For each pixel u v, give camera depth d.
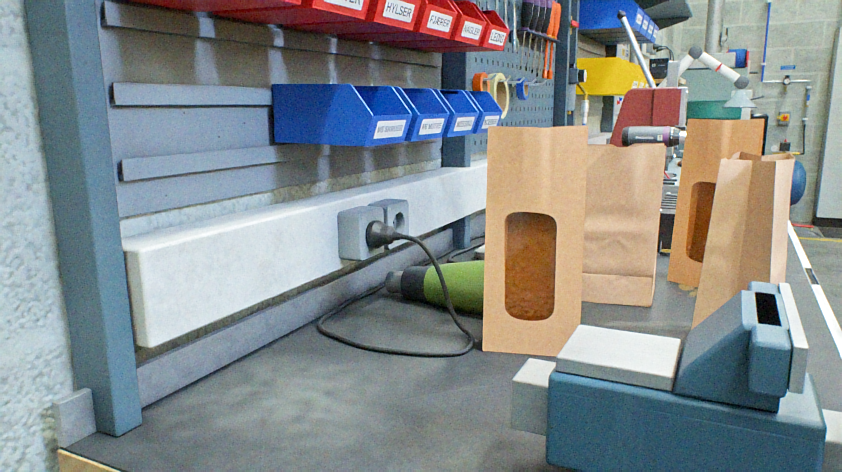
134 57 0.628
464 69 1.275
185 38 0.684
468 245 1.367
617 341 0.505
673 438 0.442
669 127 1.641
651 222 0.934
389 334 0.853
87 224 0.549
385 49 1.056
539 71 1.872
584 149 0.743
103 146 0.551
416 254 1.205
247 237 0.706
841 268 4.583
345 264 0.896
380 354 0.785
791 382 0.374
